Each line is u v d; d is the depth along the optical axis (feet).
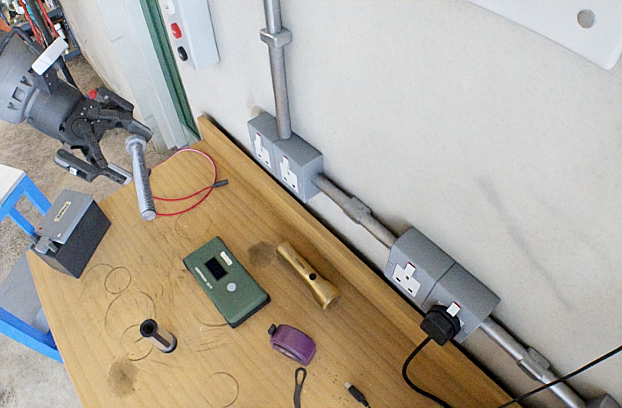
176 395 1.809
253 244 2.381
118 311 2.104
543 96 0.774
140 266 2.296
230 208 2.561
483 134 0.991
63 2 7.606
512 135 0.912
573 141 0.770
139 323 2.059
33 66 1.119
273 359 1.935
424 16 0.910
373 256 2.006
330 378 1.865
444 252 1.455
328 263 2.285
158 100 5.901
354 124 1.464
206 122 2.782
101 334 2.010
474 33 0.825
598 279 0.899
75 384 1.815
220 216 2.522
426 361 1.895
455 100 1.003
